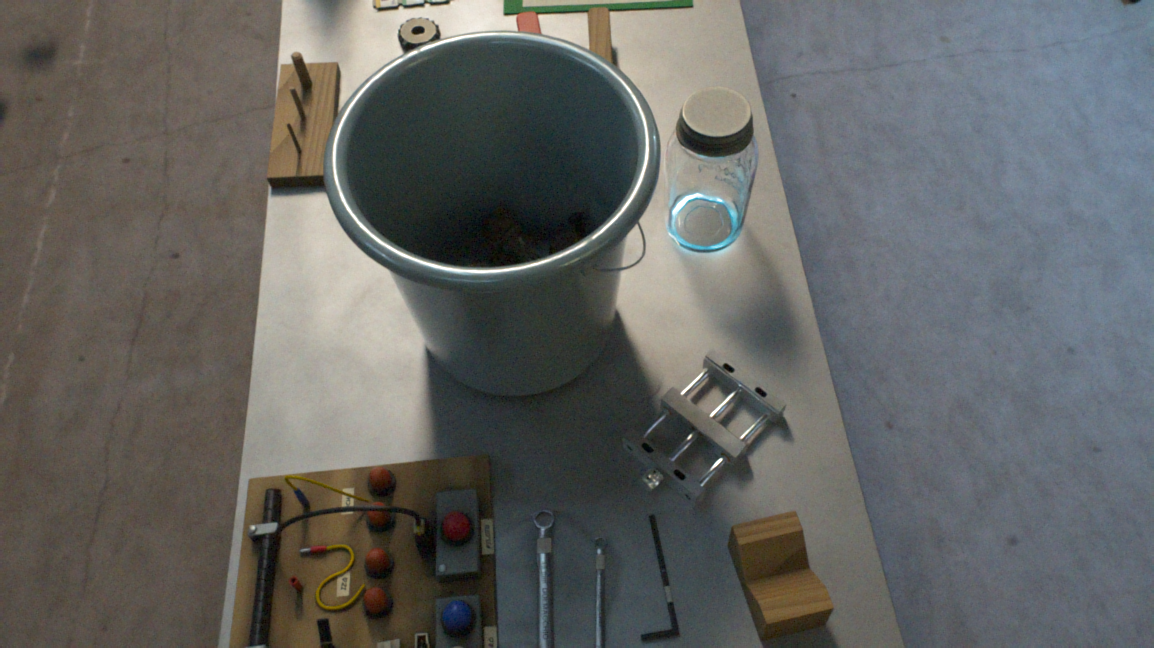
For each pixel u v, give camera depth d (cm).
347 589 93.5
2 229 229.7
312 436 103.6
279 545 96.0
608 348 108.0
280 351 109.1
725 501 98.4
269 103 248.3
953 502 188.9
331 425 104.2
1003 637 176.2
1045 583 180.9
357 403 105.4
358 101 90.8
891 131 237.4
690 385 103.6
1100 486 190.0
